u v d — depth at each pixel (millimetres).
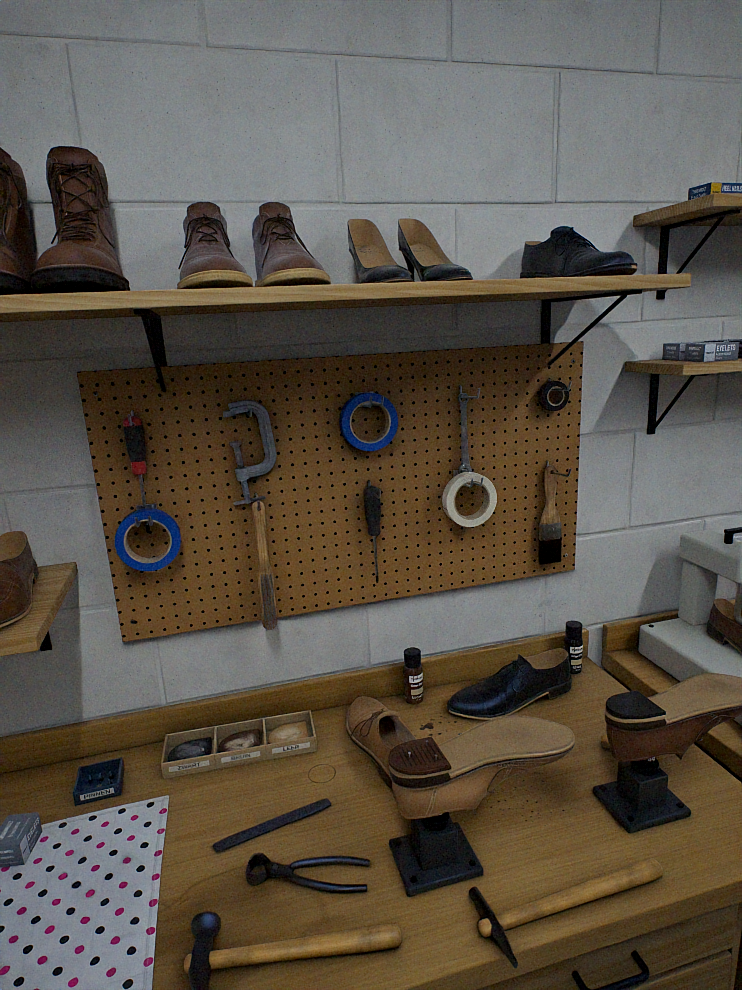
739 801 1053
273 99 1084
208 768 1189
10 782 1187
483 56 1158
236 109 1073
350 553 1304
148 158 1056
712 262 1392
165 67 1031
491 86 1175
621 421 1428
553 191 1259
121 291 808
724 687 1045
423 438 1285
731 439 1523
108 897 929
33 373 1088
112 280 828
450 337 1272
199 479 1185
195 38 1033
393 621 1396
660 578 1569
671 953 954
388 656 1415
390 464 1280
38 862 998
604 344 1369
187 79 1043
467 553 1378
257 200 1117
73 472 1144
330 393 1212
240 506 1218
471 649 1448
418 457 1293
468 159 1196
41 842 1038
